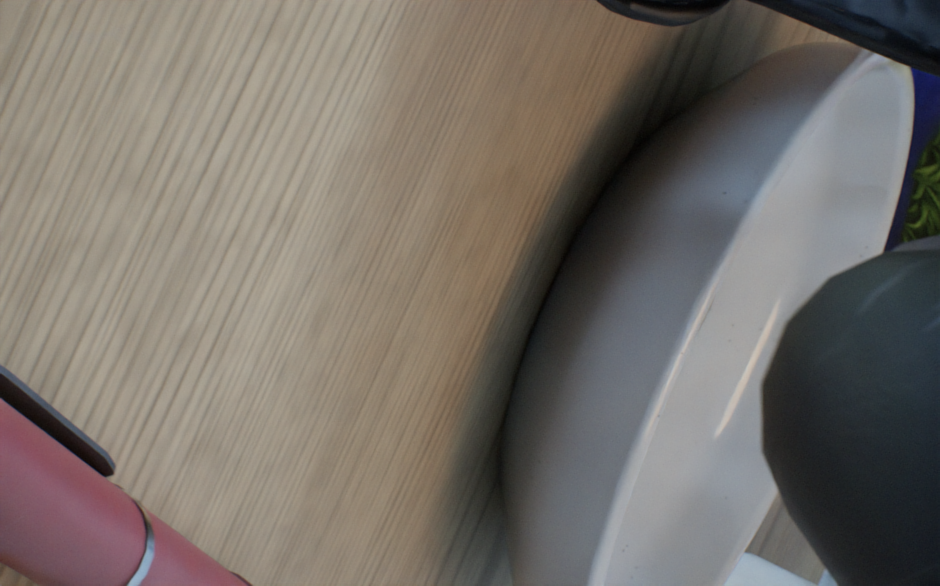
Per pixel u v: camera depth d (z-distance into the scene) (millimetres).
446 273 282
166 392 228
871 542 96
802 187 369
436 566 325
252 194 227
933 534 95
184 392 231
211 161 216
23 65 182
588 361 299
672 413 375
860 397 95
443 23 250
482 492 330
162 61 201
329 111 234
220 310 231
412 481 302
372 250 259
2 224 188
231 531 256
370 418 279
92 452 209
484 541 340
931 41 255
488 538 341
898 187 369
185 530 245
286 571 276
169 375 227
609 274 302
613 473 296
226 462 247
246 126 220
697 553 374
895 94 348
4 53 178
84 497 198
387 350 275
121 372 218
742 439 382
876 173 366
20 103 183
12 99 182
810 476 97
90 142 195
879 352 96
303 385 257
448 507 319
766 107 307
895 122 356
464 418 310
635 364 295
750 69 319
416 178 261
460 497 322
